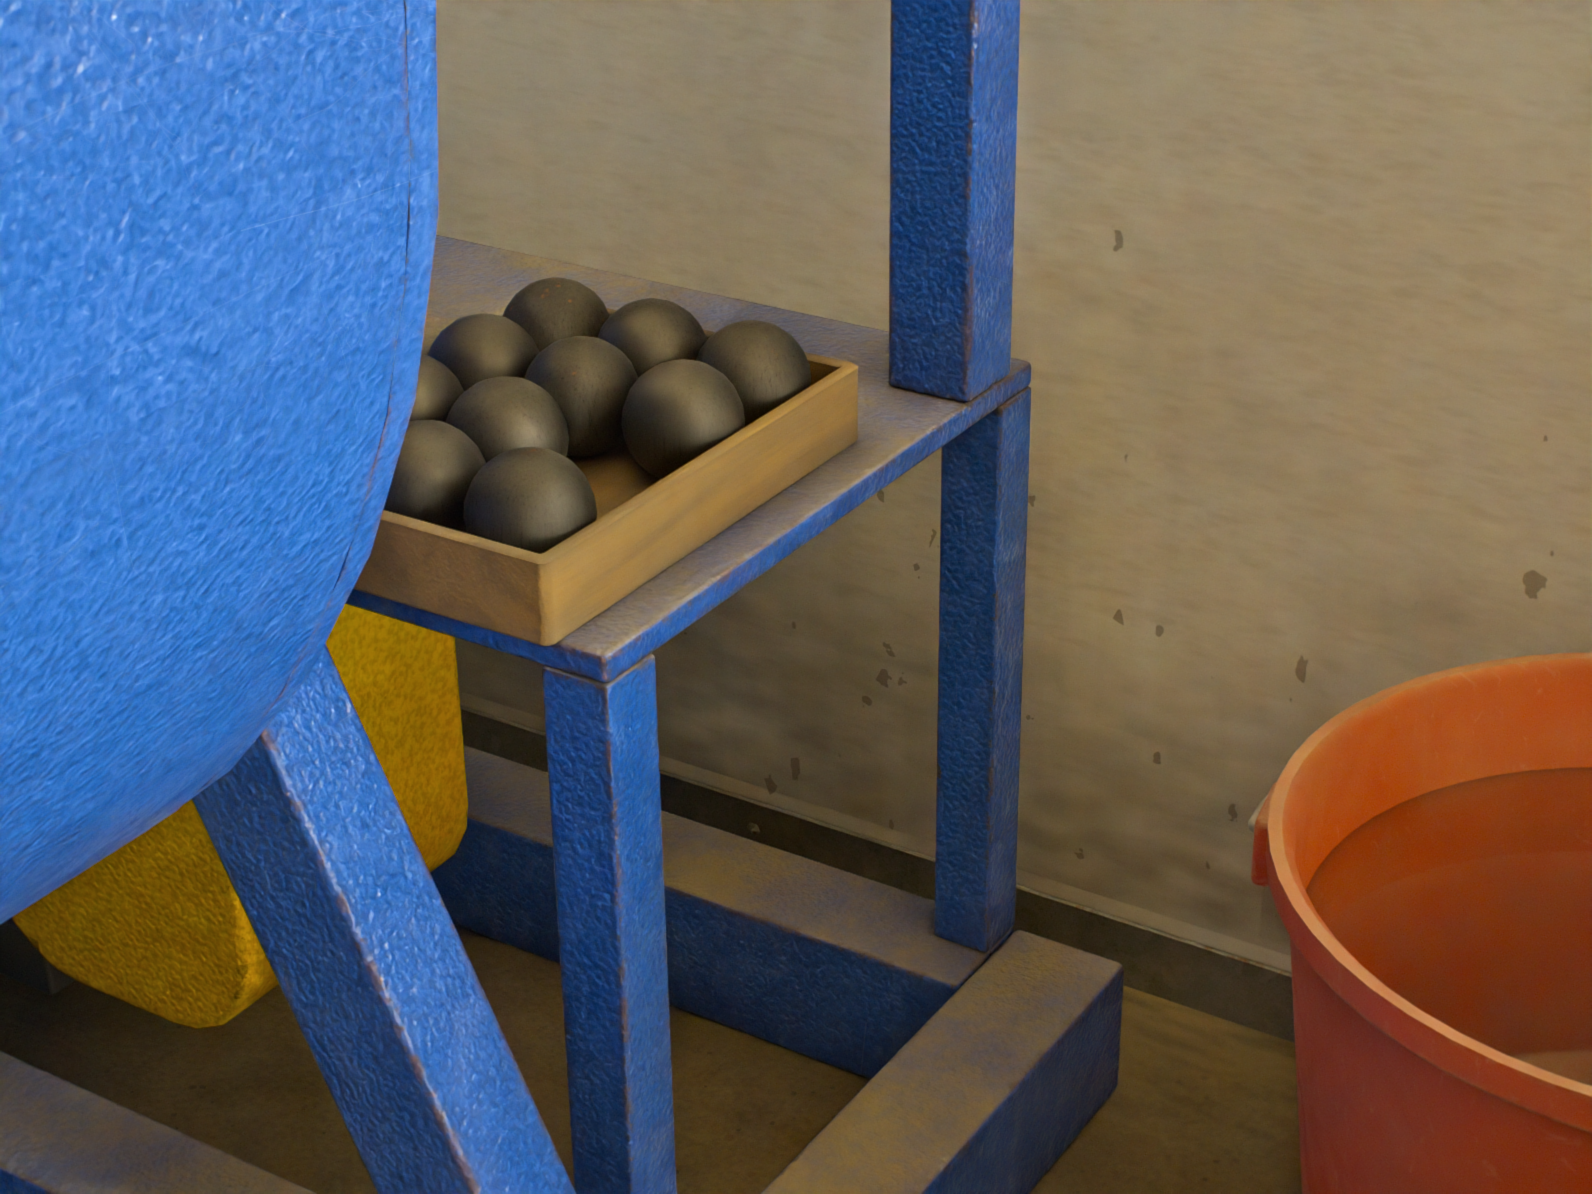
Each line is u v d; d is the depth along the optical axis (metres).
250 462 0.664
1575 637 1.156
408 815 1.231
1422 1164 0.906
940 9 1.042
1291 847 0.967
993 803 1.231
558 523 0.925
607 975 0.980
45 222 0.568
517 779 1.419
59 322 0.581
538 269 1.266
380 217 0.667
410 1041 0.937
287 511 0.694
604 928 0.971
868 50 1.233
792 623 1.398
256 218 0.625
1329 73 1.114
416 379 0.714
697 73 1.291
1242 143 1.149
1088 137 1.188
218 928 1.151
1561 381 1.113
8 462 0.584
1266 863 0.974
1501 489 1.147
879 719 1.392
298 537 0.707
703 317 1.206
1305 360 1.174
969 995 1.238
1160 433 1.229
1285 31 1.118
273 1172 1.246
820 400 1.042
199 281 0.616
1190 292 1.191
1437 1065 0.866
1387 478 1.175
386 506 0.950
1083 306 1.225
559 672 0.932
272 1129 1.275
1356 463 1.180
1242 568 1.234
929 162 1.073
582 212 1.365
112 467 0.616
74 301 0.582
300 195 0.636
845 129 1.257
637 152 1.330
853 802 1.425
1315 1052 0.959
